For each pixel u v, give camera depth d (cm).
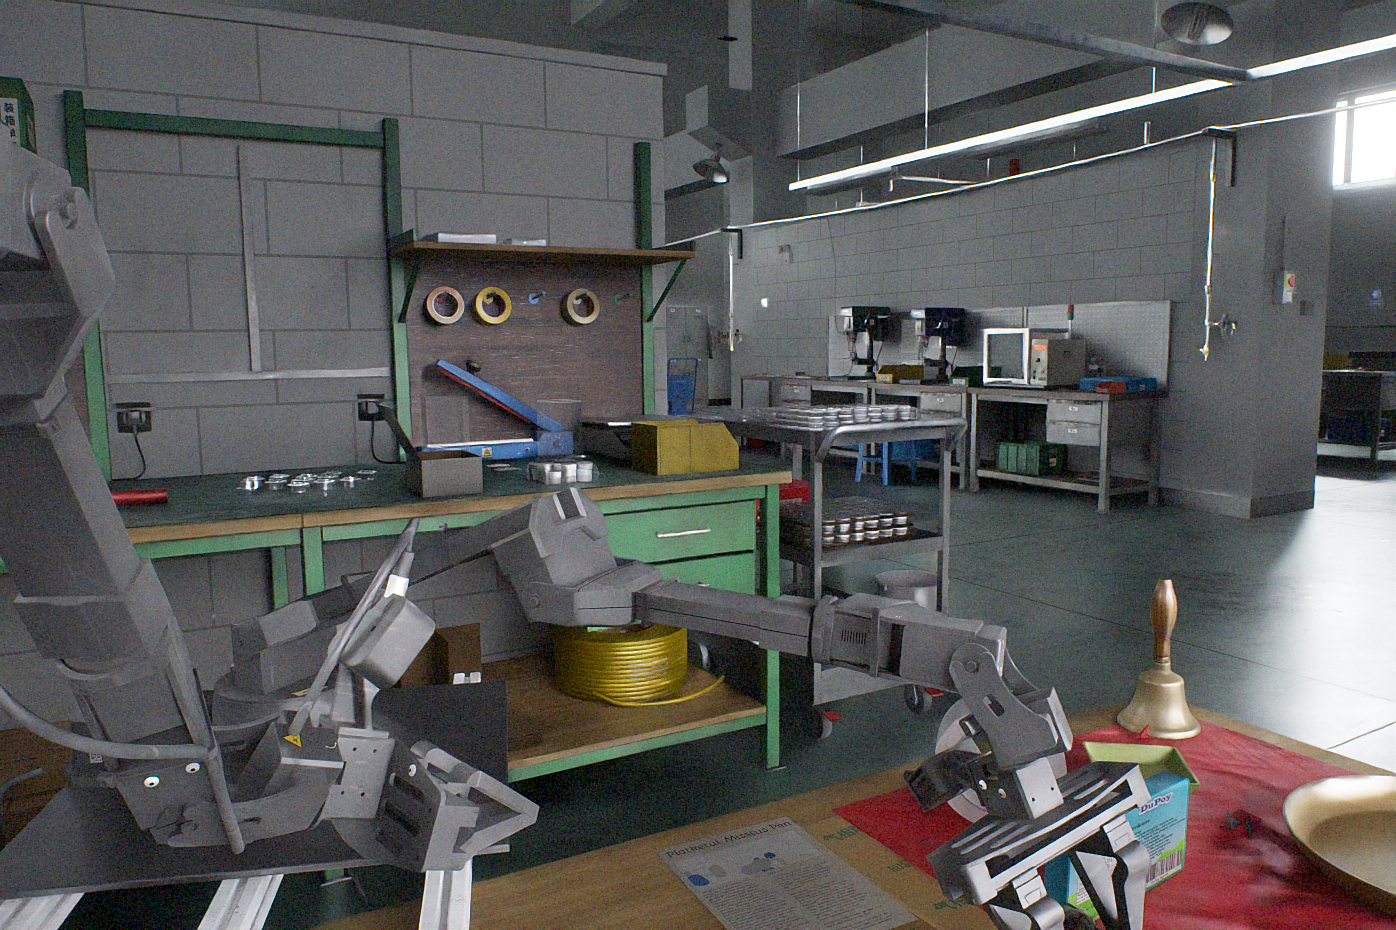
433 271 282.1
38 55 233.8
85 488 37.3
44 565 38.6
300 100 263.6
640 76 310.8
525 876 76.4
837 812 86.2
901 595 362.2
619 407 315.2
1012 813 61.7
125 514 198.8
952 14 446.8
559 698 272.4
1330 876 71.2
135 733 44.3
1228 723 105.0
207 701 89.5
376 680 53.6
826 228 999.1
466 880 70.4
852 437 276.5
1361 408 900.9
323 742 52.0
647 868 77.5
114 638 40.8
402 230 276.0
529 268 295.9
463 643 277.8
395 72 274.7
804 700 290.6
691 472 255.0
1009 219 788.5
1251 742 99.7
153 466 255.6
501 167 292.3
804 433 274.4
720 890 74.1
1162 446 682.6
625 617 69.7
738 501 258.2
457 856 51.3
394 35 272.4
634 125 311.6
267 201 262.3
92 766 85.1
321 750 51.4
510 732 238.6
